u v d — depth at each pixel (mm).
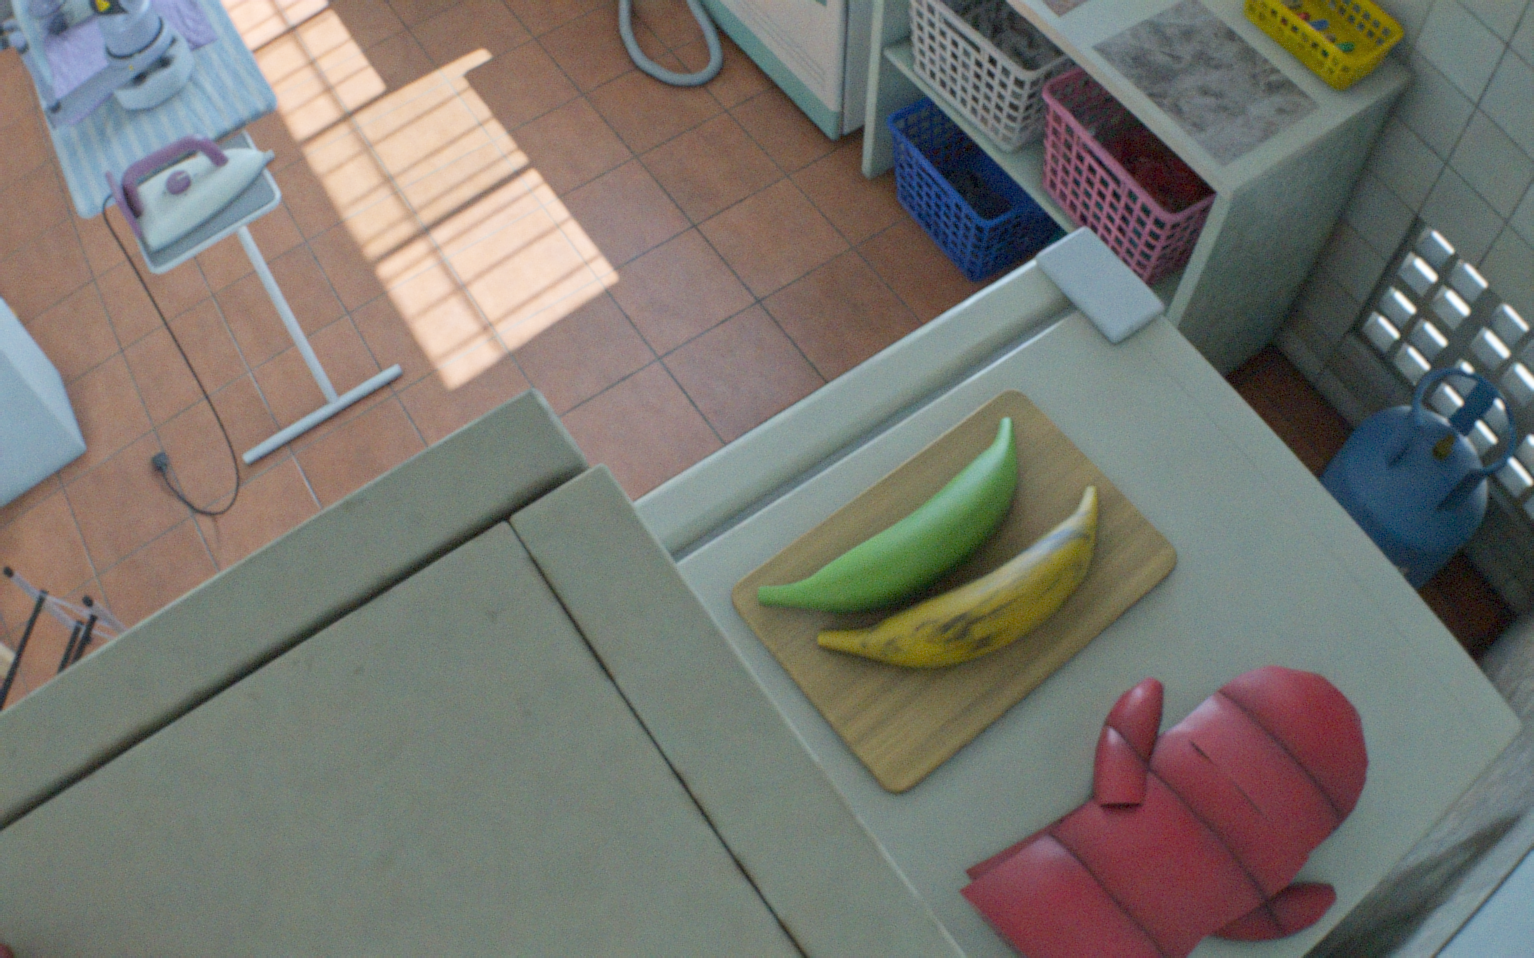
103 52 1848
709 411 2644
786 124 3020
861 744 864
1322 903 795
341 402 2636
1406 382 2429
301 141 3025
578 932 152
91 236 2901
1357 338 2489
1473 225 2028
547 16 3216
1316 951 1057
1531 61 1722
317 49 3184
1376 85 1948
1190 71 1948
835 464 985
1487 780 1116
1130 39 1980
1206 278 2092
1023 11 2037
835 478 978
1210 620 919
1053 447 972
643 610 173
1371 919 989
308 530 181
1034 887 788
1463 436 2165
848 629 904
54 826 156
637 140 3000
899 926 153
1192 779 817
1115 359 1028
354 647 170
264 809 159
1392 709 881
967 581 921
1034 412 987
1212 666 902
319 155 3000
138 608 2432
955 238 2737
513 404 190
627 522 179
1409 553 2143
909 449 989
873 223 2875
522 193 2927
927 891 829
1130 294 1044
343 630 172
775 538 954
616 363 2701
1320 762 813
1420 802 845
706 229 2869
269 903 153
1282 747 819
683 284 2797
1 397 2323
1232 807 800
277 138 3033
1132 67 1949
